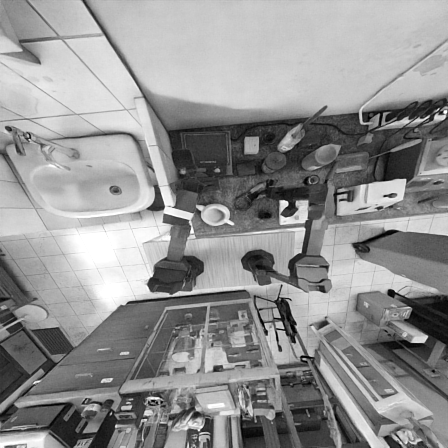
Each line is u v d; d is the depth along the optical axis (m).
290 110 0.431
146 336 1.090
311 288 0.322
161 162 0.367
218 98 0.358
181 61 0.263
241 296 1.472
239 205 0.555
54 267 1.465
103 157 0.469
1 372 1.489
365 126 0.486
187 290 0.715
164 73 0.282
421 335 1.323
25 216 0.536
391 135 0.469
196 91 0.331
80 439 1.601
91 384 0.802
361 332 1.943
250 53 0.261
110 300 1.622
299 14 0.214
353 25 0.234
